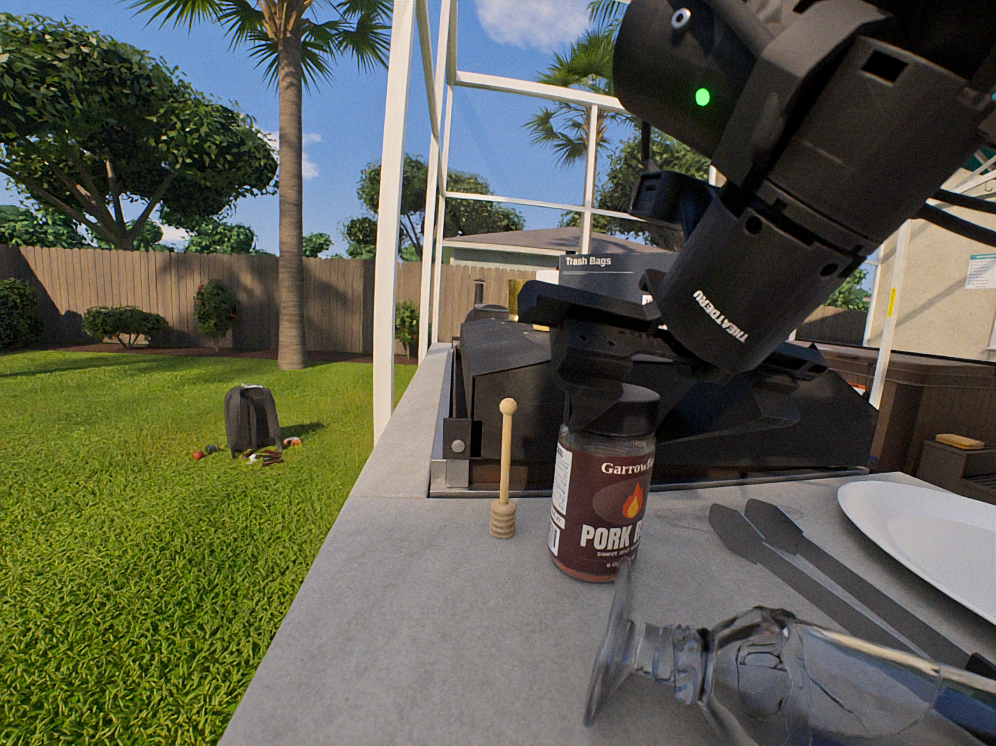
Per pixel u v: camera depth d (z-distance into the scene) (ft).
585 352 0.477
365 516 0.964
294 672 0.509
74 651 2.889
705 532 0.985
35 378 11.516
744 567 0.833
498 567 0.813
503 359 1.247
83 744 2.243
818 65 0.263
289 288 16.211
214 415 9.586
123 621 3.241
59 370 12.801
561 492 0.783
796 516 1.073
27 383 10.716
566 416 0.786
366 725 0.449
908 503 1.089
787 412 0.578
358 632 0.599
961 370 7.700
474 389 1.088
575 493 0.750
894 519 1.018
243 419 7.594
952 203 0.405
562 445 0.782
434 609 0.672
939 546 0.874
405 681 0.520
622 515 0.733
